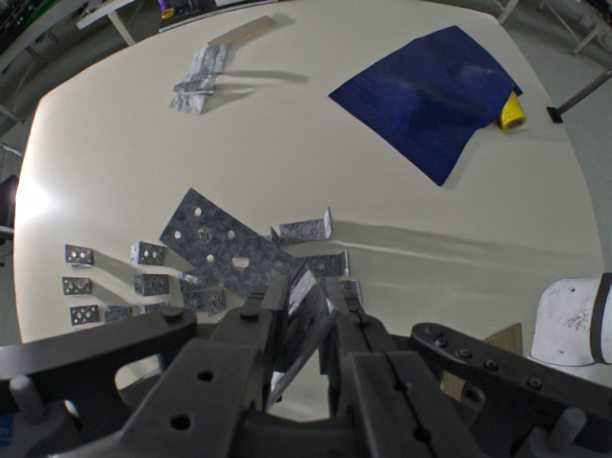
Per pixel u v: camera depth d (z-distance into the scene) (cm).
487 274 45.8
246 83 53.8
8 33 52.5
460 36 57.9
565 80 148.1
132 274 46.2
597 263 45.4
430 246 47.0
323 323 6.7
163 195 49.1
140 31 153.3
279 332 6.8
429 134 50.8
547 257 46.1
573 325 20.6
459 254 46.6
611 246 117.9
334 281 9.6
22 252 46.8
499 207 48.3
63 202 49.2
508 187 49.2
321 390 42.3
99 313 44.5
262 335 5.1
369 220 47.9
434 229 47.5
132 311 44.8
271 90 53.3
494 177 49.6
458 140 50.7
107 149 51.5
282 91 53.2
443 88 53.4
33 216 48.7
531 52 152.0
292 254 46.9
